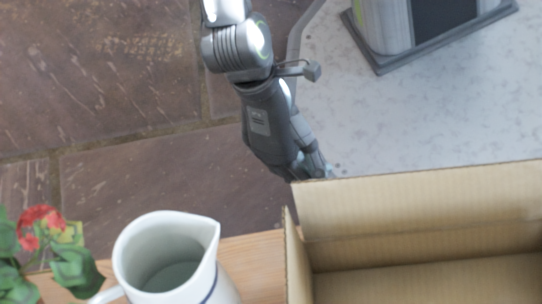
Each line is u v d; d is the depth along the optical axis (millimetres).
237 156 2438
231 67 1745
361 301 1429
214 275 1306
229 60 1735
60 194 2456
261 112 1820
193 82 2535
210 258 1281
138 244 1328
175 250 1378
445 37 2176
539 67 2132
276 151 1846
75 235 1320
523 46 2156
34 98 2571
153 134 2492
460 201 1343
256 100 1802
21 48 2637
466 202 1345
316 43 2219
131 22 2630
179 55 2572
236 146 2449
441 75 2152
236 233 2359
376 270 1445
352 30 2212
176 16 2621
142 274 1380
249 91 1789
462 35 2177
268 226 2357
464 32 2178
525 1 2200
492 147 2072
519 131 2079
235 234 2358
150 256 1367
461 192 1333
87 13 2658
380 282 1437
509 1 2181
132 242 1317
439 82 2145
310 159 1861
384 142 2105
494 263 1428
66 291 1492
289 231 1316
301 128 1835
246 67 1741
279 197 2383
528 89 2115
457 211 1355
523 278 1415
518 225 1376
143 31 2614
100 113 2531
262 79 1777
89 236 2400
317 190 1332
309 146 1851
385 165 2084
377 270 1445
